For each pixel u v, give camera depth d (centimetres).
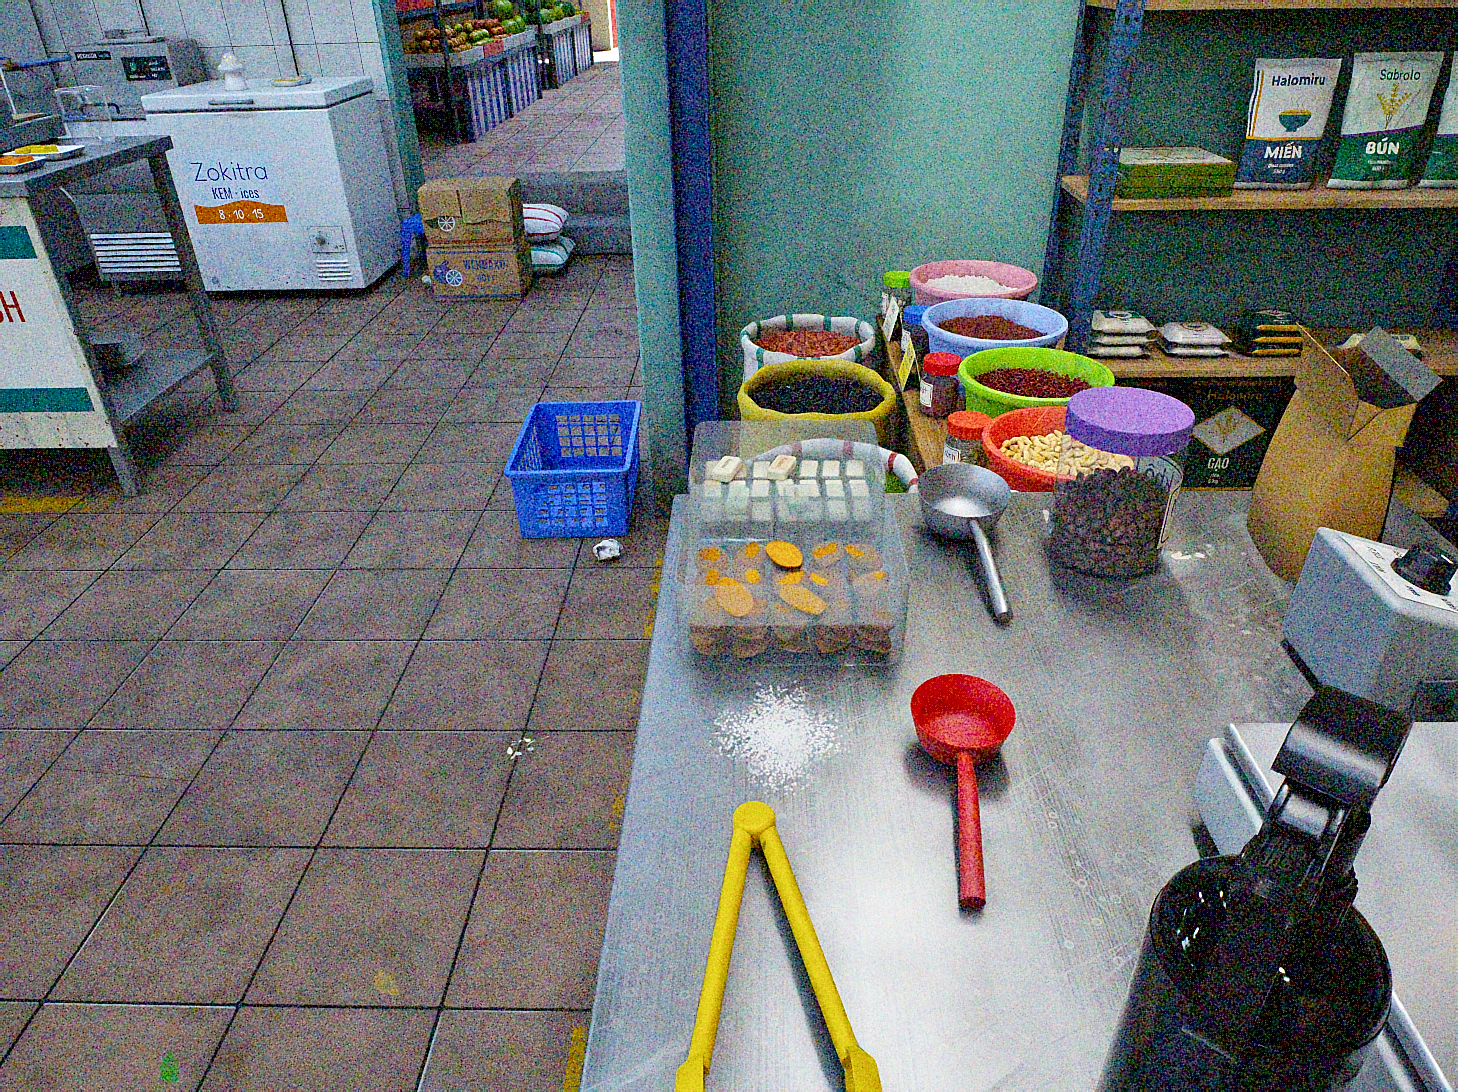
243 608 232.6
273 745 191.4
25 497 284.2
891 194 225.8
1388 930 43.9
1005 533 90.2
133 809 177.4
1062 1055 47.5
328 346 391.4
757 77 213.7
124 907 158.8
